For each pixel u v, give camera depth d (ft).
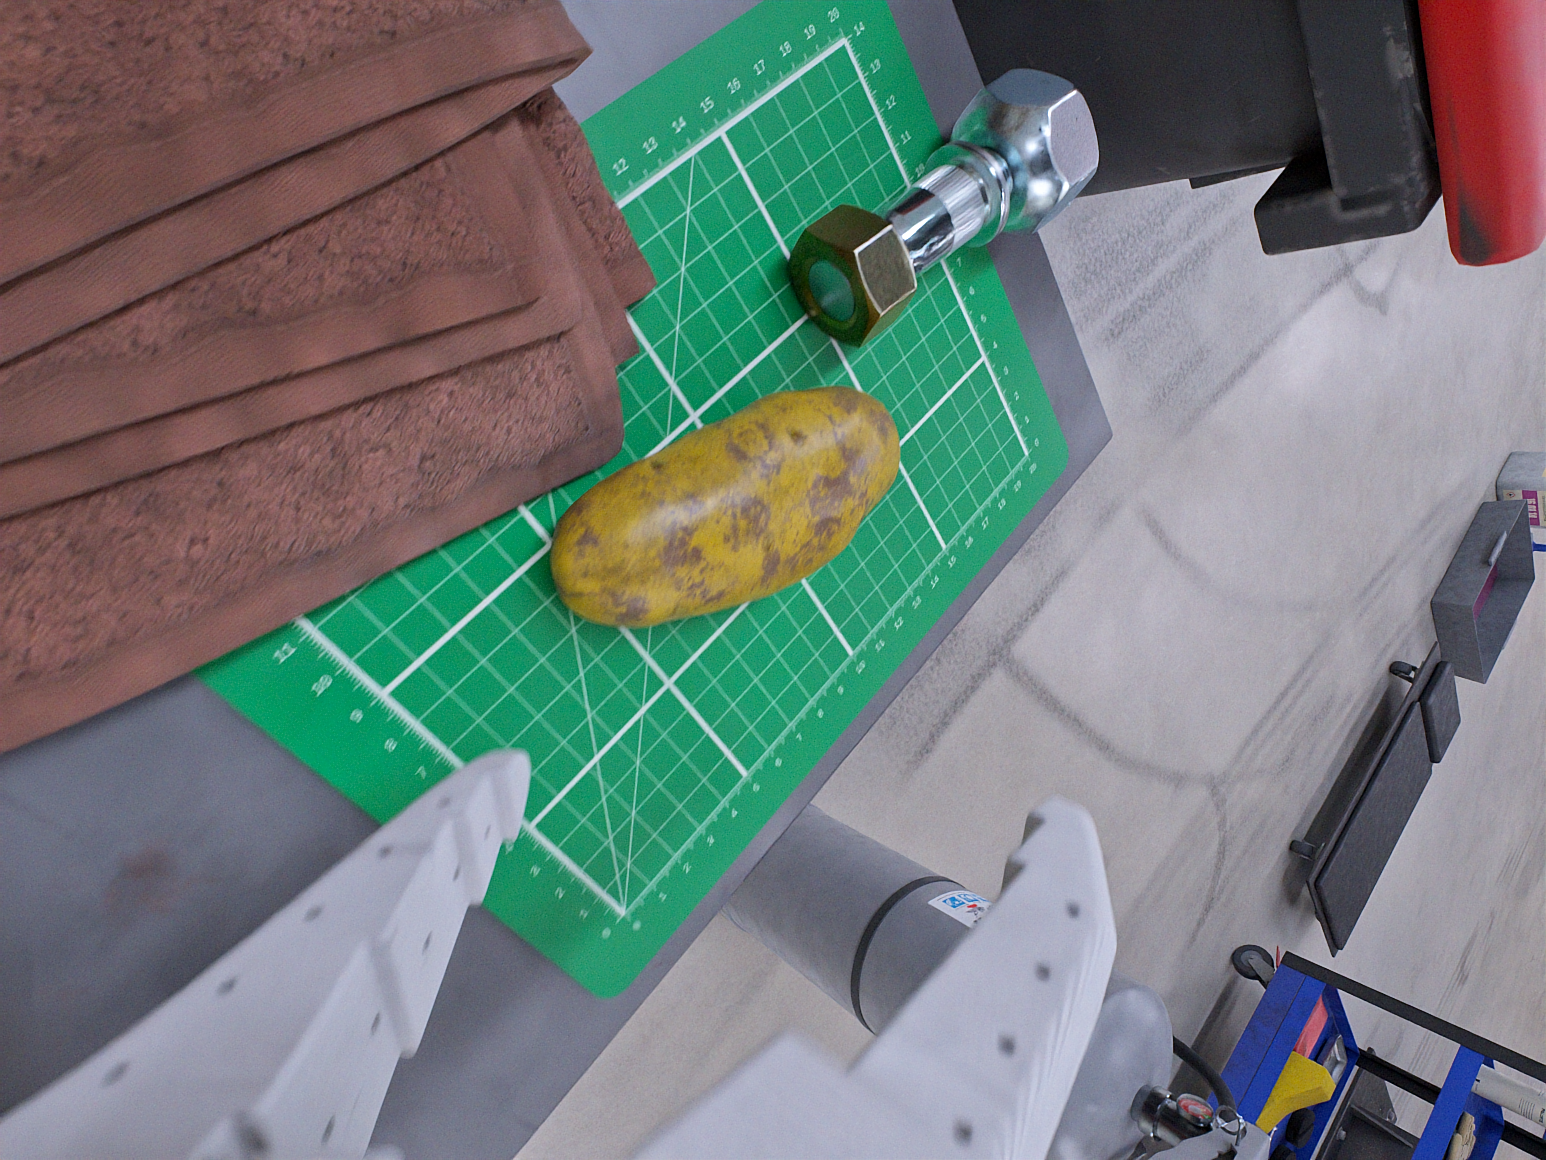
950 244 0.759
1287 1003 7.076
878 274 0.697
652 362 0.698
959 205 0.747
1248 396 6.424
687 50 0.686
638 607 0.623
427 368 0.537
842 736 0.900
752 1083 0.190
